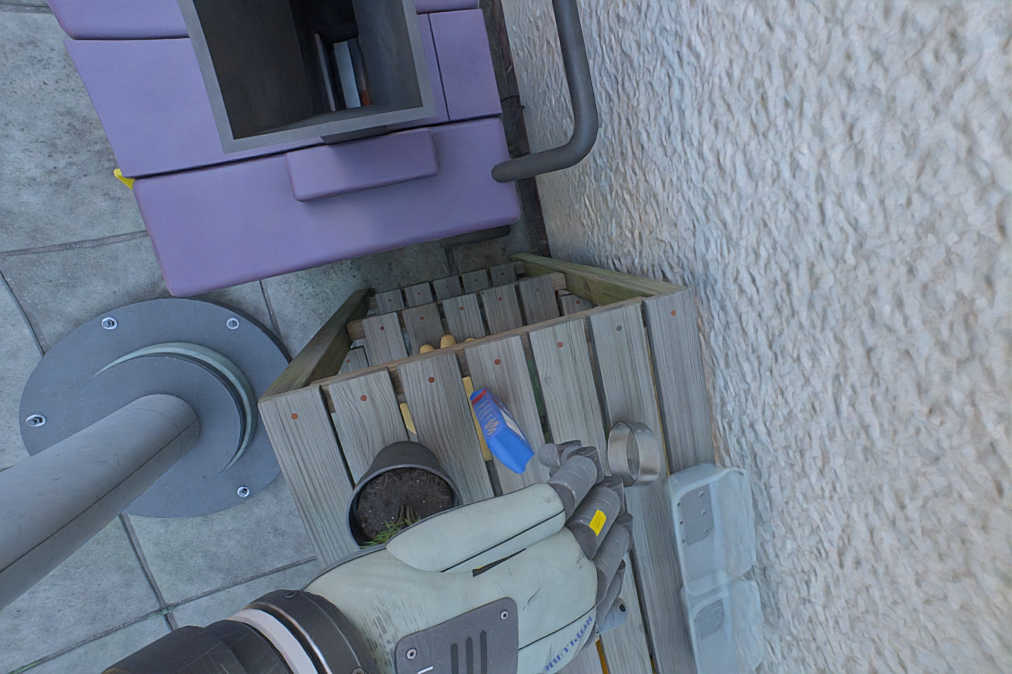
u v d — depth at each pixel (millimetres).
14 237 963
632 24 583
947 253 293
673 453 558
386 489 381
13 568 564
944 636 359
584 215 920
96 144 983
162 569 1131
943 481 331
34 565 587
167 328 1032
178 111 451
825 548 477
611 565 201
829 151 363
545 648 163
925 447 340
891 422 367
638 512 553
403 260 1239
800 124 383
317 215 509
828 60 339
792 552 535
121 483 730
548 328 489
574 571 173
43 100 950
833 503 452
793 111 386
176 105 450
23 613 1061
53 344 1004
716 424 641
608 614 227
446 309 784
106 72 429
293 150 500
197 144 460
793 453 497
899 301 337
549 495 177
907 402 348
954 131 270
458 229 564
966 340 294
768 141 424
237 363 1092
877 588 417
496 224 580
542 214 1244
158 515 1072
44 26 938
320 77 473
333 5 448
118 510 730
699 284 599
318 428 427
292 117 342
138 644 1138
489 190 568
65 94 958
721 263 543
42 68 944
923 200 300
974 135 260
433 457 440
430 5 517
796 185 406
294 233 504
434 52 526
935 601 359
